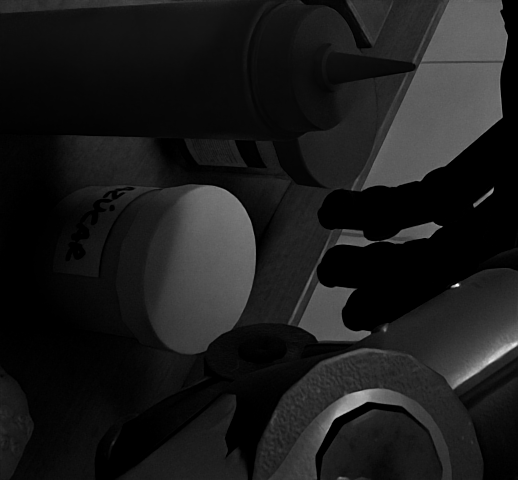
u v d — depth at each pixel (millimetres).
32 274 406
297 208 569
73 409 432
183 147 475
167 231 384
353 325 308
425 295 313
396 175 574
